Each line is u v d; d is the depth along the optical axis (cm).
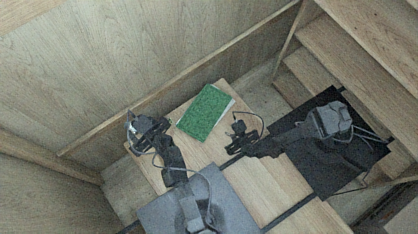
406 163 146.2
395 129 125.5
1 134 90.8
